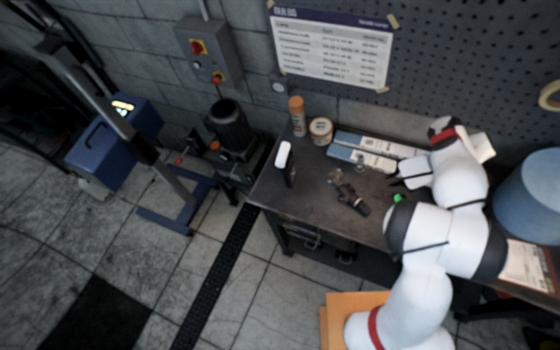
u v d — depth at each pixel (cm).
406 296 52.4
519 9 74.3
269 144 180.8
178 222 220.3
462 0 76.5
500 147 114.4
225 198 237.5
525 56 82.0
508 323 168.7
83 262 227.1
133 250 226.6
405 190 124.1
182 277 210.9
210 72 135.8
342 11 94.5
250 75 142.1
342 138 138.5
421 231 53.1
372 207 122.6
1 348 206.2
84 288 216.6
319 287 194.7
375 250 181.7
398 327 57.1
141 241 229.4
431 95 107.0
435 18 83.4
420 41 91.7
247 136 160.1
